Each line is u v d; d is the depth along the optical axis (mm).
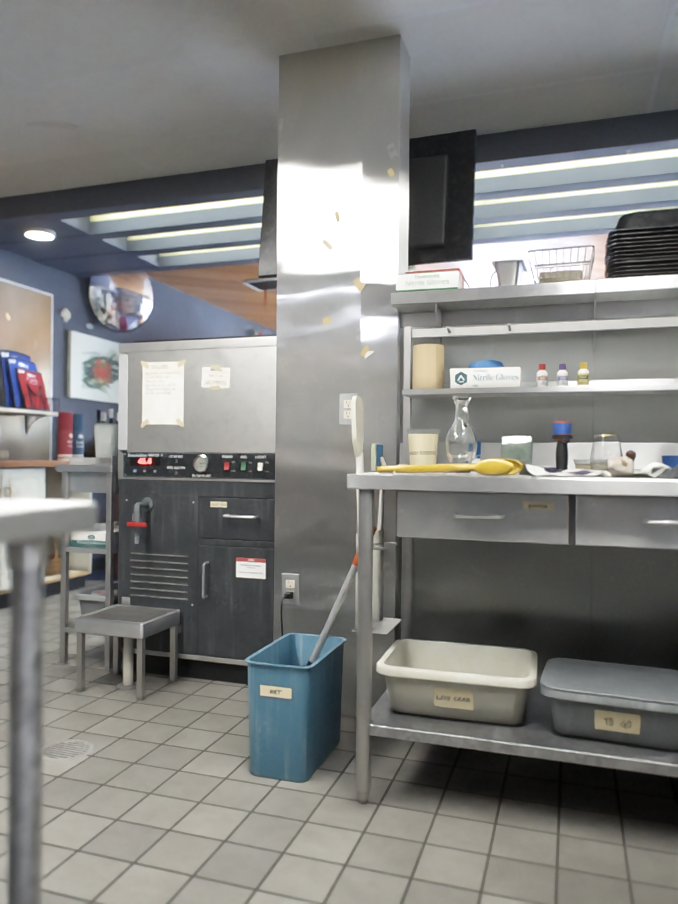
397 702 2027
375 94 2595
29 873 938
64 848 1723
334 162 2644
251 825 1839
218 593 2973
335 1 2390
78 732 2443
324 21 2500
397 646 2242
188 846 1737
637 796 2019
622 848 1748
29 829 937
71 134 3403
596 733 1849
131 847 1730
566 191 3715
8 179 3969
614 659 2371
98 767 2171
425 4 2401
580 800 1992
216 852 1712
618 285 2232
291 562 2692
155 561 3063
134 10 2449
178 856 1694
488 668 2228
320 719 2181
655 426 2334
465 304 2444
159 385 3065
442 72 2823
